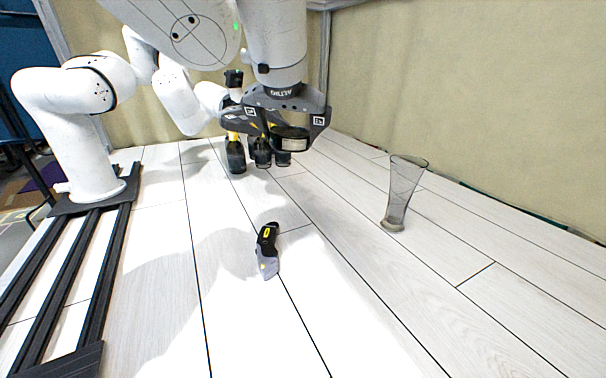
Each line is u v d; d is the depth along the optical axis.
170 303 0.389
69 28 0.822
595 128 0.512
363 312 0.380
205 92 0.563
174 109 0.531
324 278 0.438
